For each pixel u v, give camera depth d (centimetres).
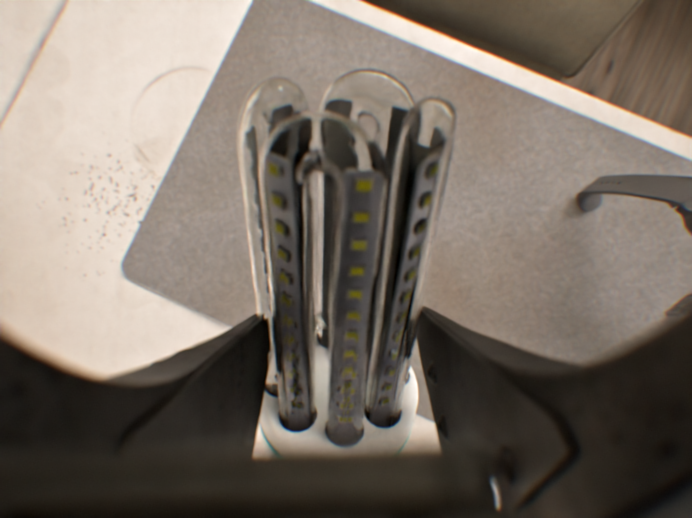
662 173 34.8
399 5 67.8
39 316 35.2
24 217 36.0
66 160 36.3
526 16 60.2
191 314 35.0
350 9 36.9
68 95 36.9
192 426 7.8
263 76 36.3
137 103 36.6
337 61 36.3
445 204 35.0
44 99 36.9
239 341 10.7
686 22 114.9
